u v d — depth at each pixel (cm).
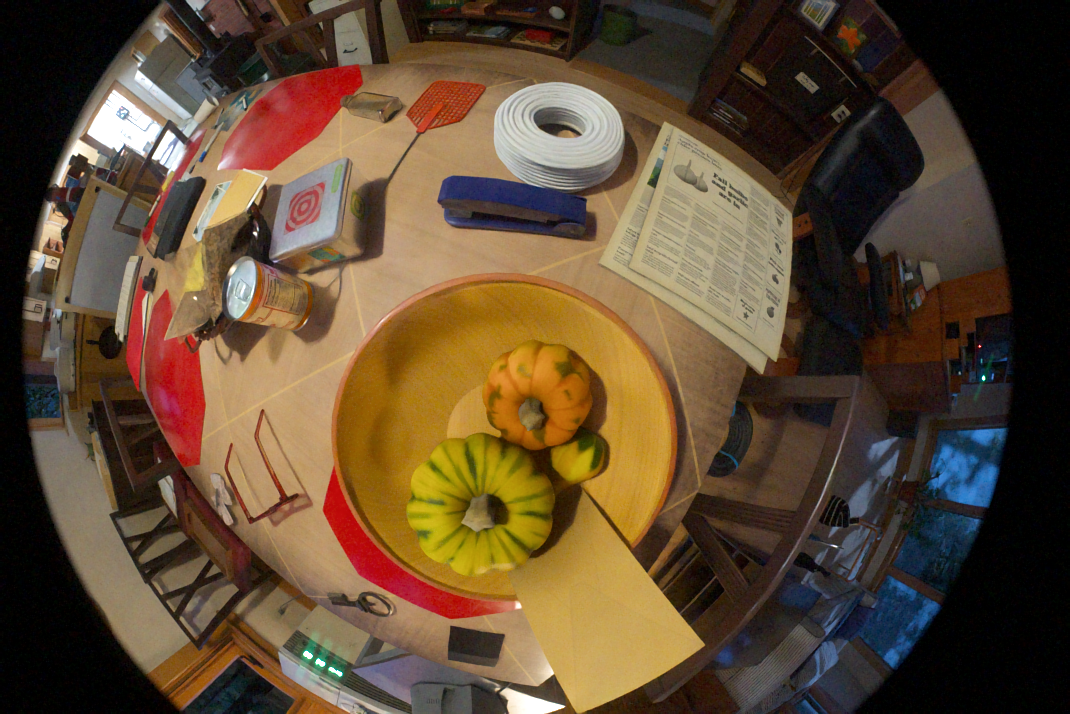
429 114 32.9
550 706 33.0
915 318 52.8
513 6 93.9
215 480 29.6
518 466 20.8
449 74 34.1
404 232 32.1
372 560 29.1
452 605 28.7
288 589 86.7
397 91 34.0
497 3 91.6
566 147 27.1
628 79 116.2
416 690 31.4
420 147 32.9
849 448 102.0
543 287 22.2
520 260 31.8
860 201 48.8
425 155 32.8
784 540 18.6
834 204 59.4
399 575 29.0
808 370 65.0
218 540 52.8
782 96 65.4
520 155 27.5
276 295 24.2
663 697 13.9
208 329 27.0
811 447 102.8
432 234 32.0
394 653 37.1
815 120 62.1
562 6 86.7
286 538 29.2
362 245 30.7
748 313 30.2
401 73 34.4
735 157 113.5
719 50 80.6
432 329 24.8
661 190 31.3
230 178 33.4
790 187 108.4
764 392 31.1
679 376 31.0
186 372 30.6
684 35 124.6
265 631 51.3
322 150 33.2
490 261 31.8
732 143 114.3
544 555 22.3
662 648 11.0
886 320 51.7
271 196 32.8
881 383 92.9
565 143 26.9
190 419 30.0
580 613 16.3
